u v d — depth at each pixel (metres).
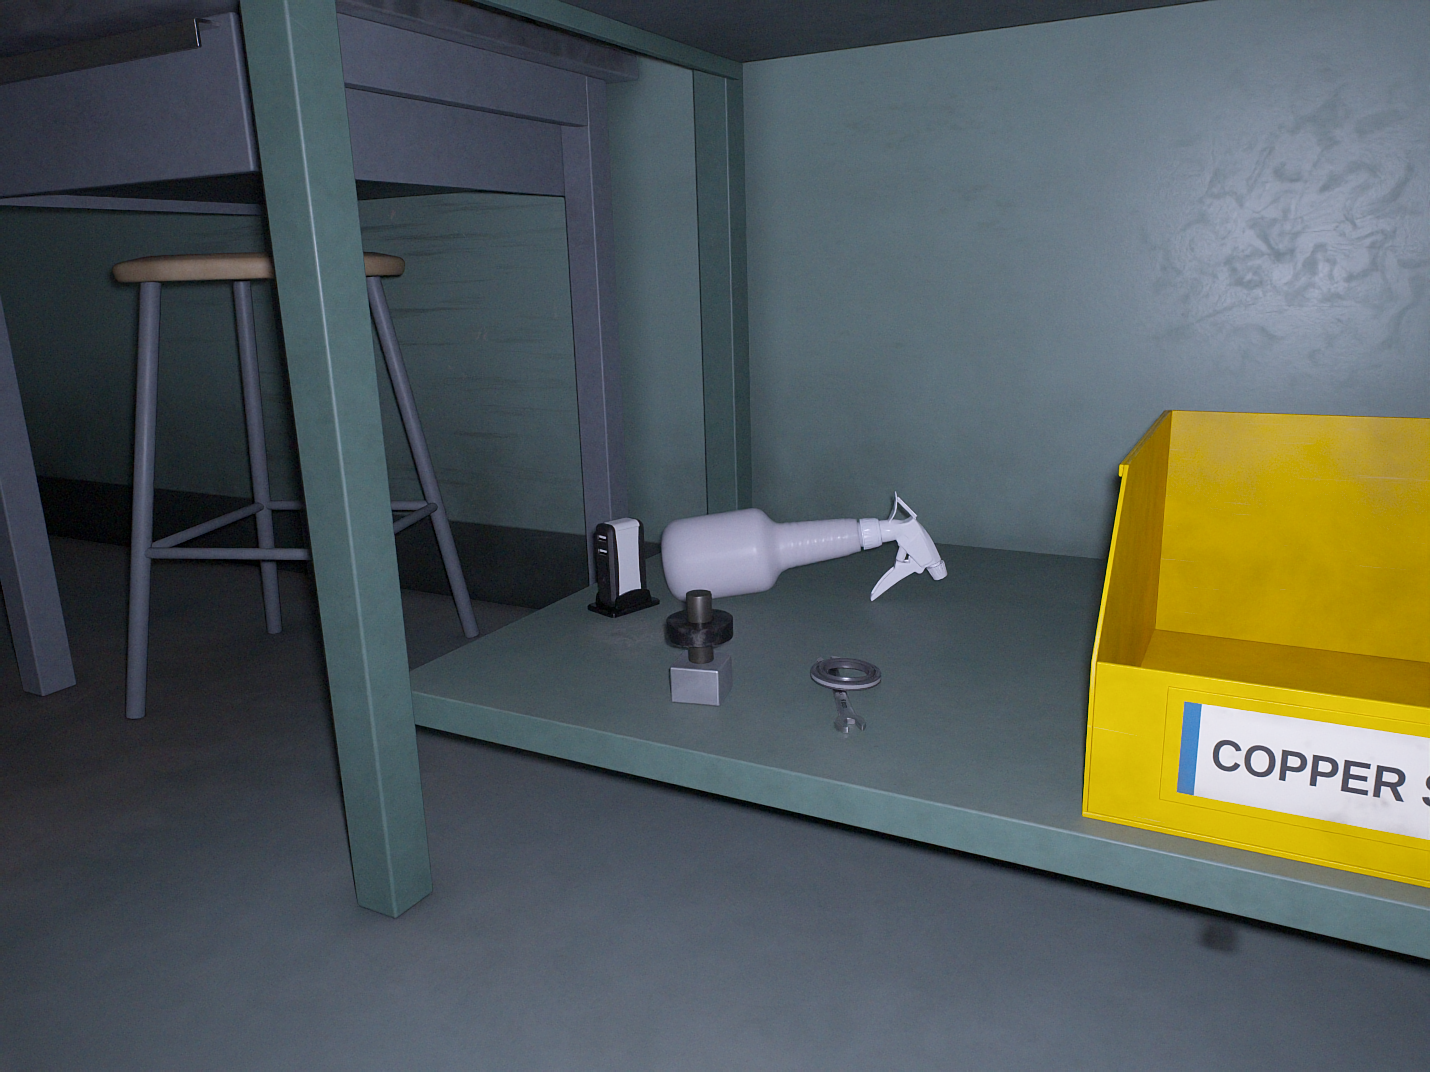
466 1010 0.746
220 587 1.808
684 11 0.948
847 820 0.686
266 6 0.693
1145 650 0.873
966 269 1.209
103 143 1.045
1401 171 0.998
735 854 0.934
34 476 1.311
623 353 1.454
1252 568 0.884
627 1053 0.700
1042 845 0.626
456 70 1.096
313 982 0.781
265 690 1.344
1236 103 1.048
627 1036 0.716
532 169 1.288
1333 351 1.058
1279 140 1.038
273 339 1.774
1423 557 0.824
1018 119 1.146
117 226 1.896
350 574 0.783
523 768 1.110
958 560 1.183
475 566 1.678
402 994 0.765
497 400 1.578
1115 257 1.132
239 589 1.793
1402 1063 0.672
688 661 0.819
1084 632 0.943
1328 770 0.558
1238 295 1.086
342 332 0.750
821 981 0.765
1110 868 0.609
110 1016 0.752
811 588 1.096
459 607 1.502
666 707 0.808
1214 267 1.090
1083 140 1.120
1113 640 0.669
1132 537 0.712
